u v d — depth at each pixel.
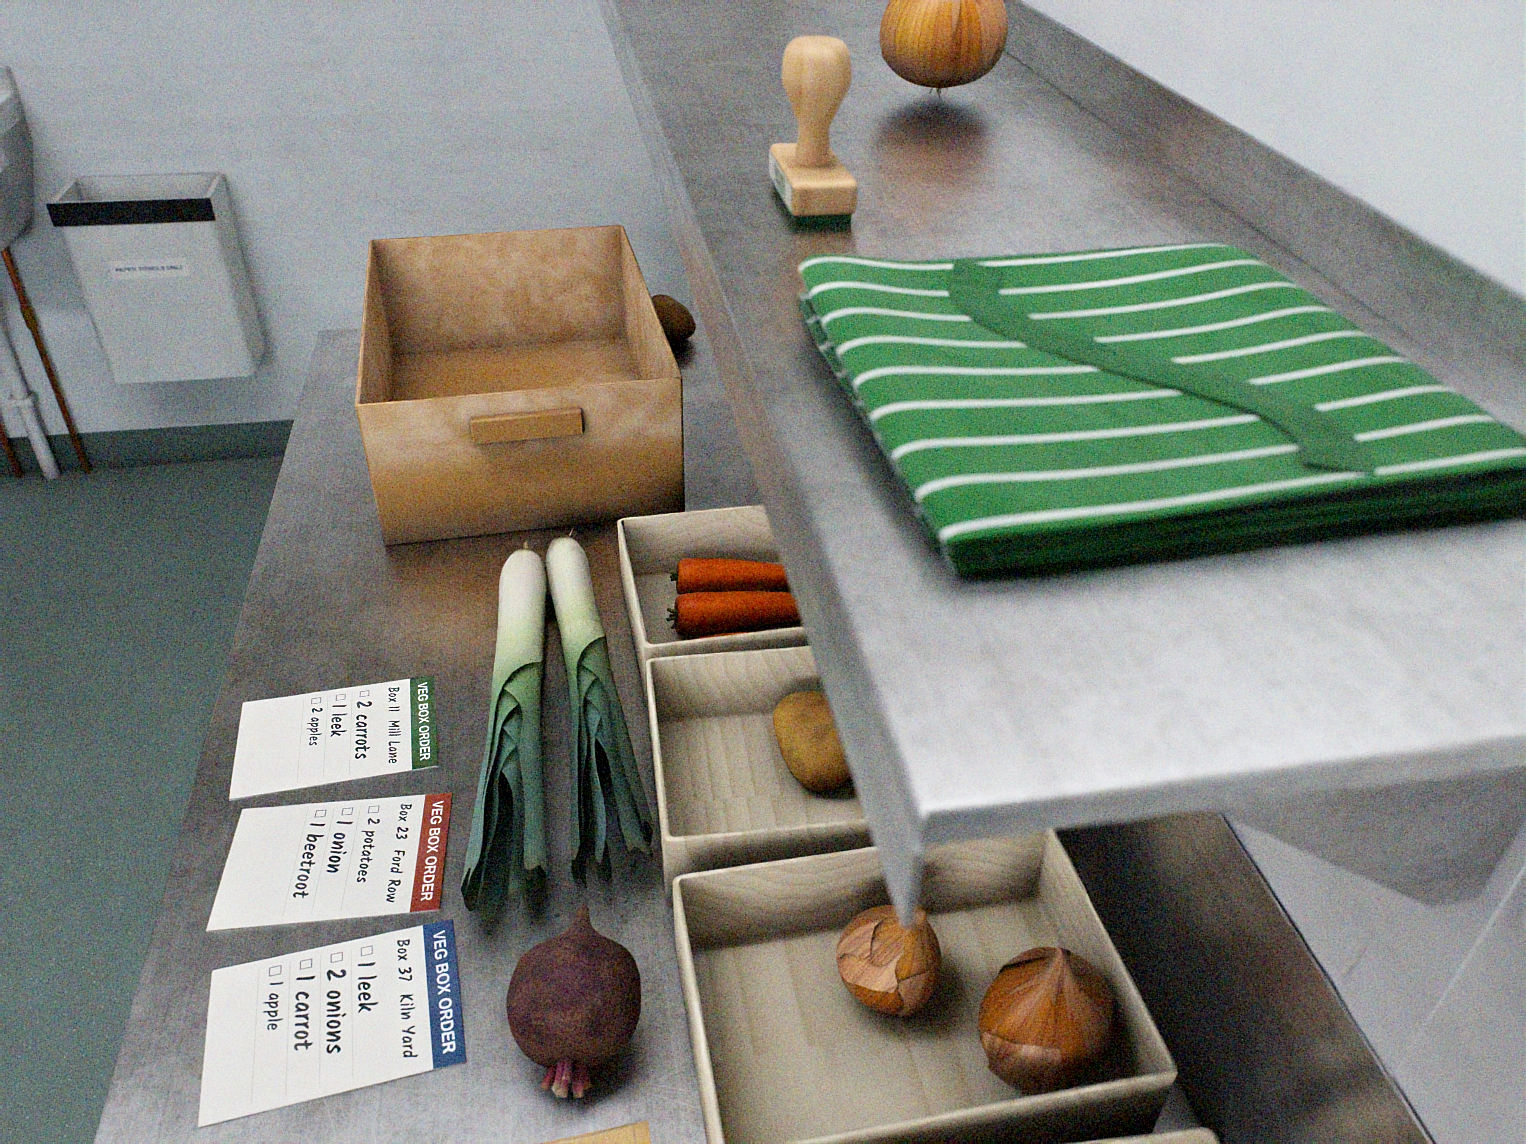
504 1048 0.703
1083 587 0.319
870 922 0.706
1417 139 0.447
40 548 2.575
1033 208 0.561
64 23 2.285
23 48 2.297
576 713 0.886
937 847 0.753
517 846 0.777
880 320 0.415
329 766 0.880
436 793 0.864
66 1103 1.573
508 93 2.507
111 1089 0.676
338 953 0.750
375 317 1.250
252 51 2.372
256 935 0.762
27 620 2.377
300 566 1.083
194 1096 0.674
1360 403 0.382
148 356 2.528
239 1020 0.711
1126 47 0.658
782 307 0.462
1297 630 0.307
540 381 1.373
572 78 2.513
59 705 2.183
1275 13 0.525
